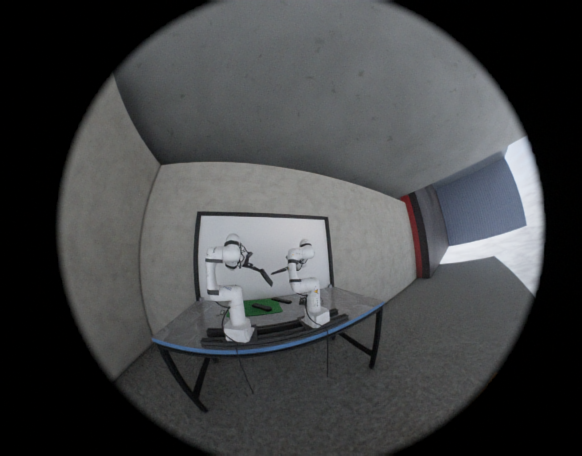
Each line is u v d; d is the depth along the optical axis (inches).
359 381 19.07
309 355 38.54
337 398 13.88
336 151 66.64
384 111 34.63
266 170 63.06
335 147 63.31
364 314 26.03
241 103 32.01
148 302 24.22
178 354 20.15
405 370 15.18
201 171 48.94
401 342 30.88
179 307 32.18
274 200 60.95
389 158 67.59
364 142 57.26
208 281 16.95
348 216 77.68
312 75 23.58
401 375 13.97
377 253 81.89
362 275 71.81
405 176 86.36
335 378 23.24
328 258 59.78
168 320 27.14
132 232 23.62
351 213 79.47
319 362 33.38
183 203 42.92
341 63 17.24
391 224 98.92
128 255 19.93
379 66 14.07
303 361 34.77
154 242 33.21
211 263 17.93
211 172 51.07
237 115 37.29
